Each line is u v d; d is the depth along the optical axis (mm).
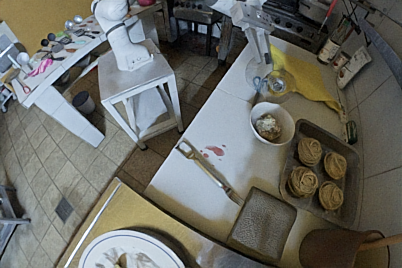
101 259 204
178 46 2054
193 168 384
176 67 1825
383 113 273
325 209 306
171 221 285
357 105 418
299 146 386
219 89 518
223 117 459
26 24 1250
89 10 2070
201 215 325
